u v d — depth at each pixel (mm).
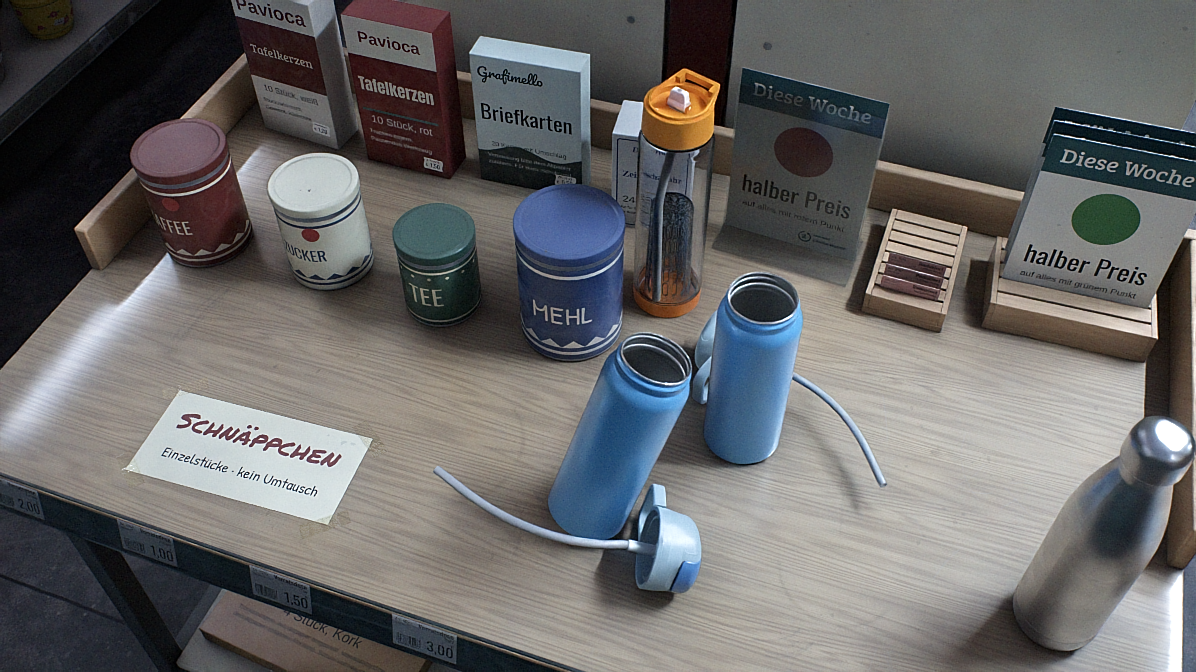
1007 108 1187
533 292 1066
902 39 1172
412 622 939
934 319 1139
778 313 973
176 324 1159
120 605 1350
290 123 1353
